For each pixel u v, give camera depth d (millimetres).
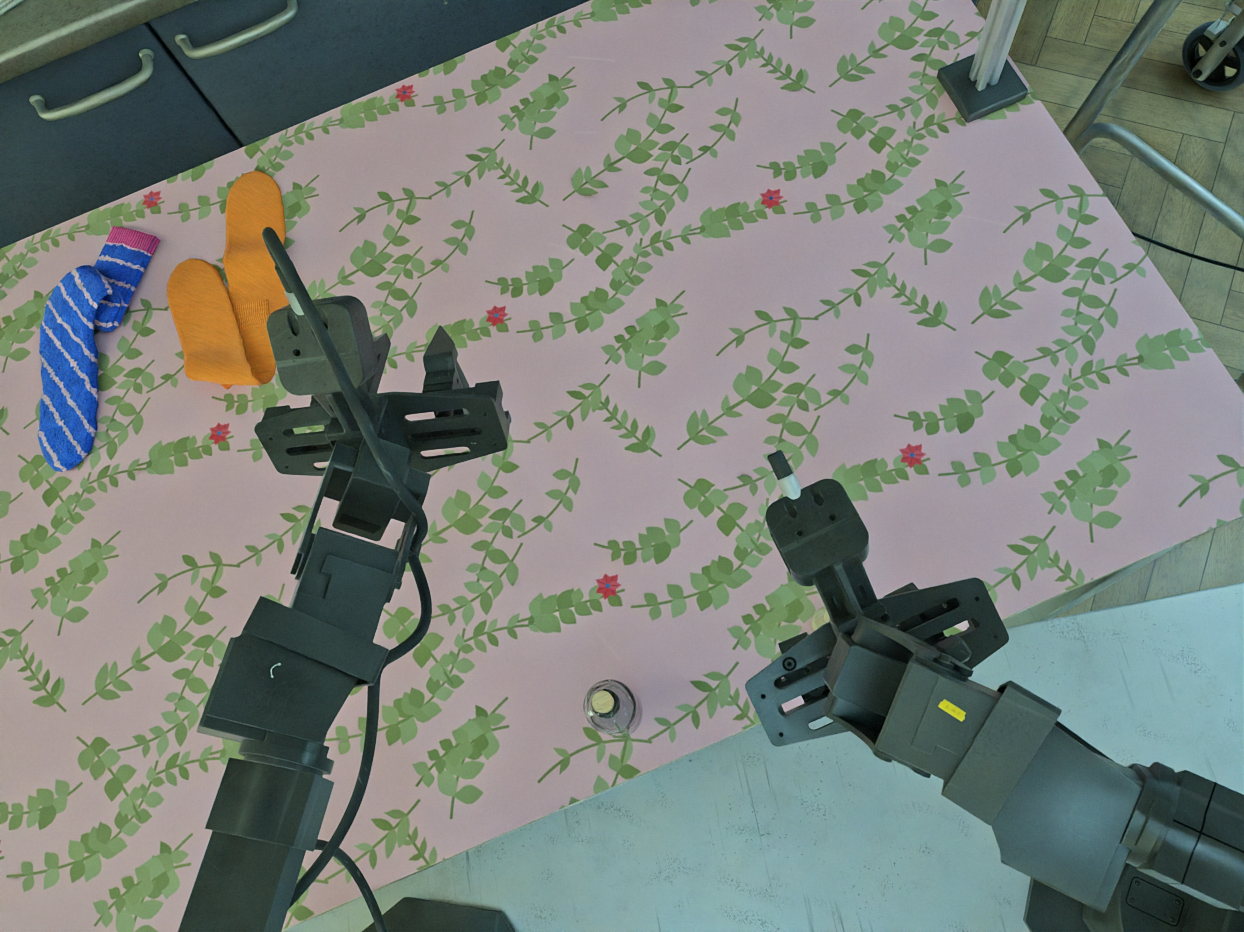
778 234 915
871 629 518
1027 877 805
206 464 914
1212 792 427
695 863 838
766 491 842
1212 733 821
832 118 946
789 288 897
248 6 1088
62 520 914
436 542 864
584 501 859
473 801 793
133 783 831
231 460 912
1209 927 674
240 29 1109
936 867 815
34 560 905
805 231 913
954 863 814
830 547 543
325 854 532
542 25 1021
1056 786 436
